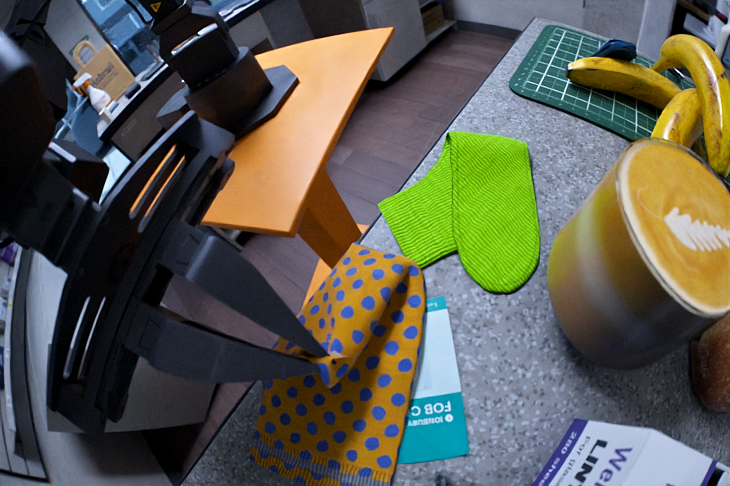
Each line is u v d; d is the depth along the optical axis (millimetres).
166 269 117
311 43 476
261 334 1182
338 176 1491
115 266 93
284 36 1471
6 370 355
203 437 1003
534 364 131
